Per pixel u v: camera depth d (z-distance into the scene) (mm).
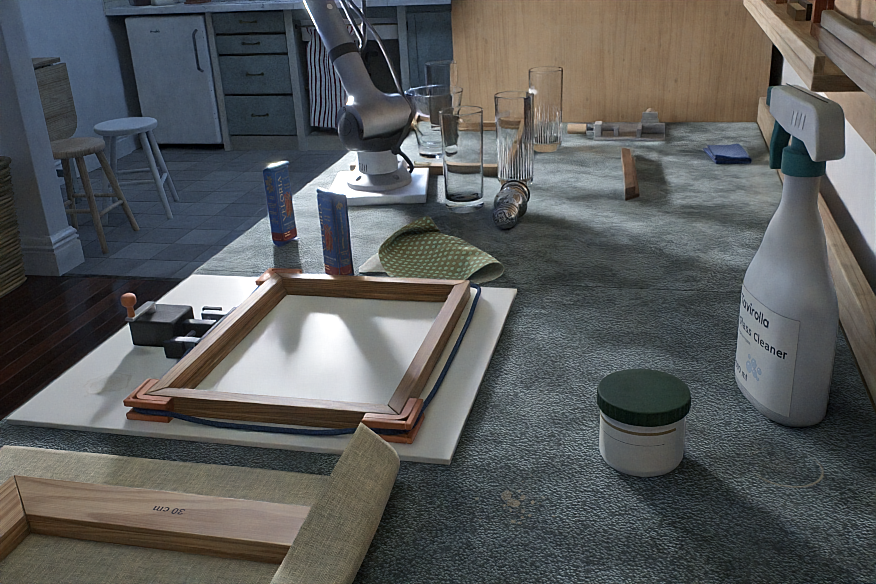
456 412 784
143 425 792
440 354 886
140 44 5397
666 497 665
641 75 1836
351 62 1401
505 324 962
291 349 919
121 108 5573
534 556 612
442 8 4947
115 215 4400
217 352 906
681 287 1031
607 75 1853
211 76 5389
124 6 5442
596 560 605
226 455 751
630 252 1144
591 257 1135
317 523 606
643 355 879
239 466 734
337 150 5426
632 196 1353
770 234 730
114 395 847
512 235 1229
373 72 5752
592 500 667
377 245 1220
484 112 1944
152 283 3512
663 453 682
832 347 716
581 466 708
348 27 5134
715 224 1227
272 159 5300
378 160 1414
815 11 1046
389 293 1026
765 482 676
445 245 1141
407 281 1023
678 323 942
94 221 3837
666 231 1211
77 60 5132
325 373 866
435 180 1509
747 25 1753
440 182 1496
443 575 599
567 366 866
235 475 721
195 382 851
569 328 945
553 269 1104
